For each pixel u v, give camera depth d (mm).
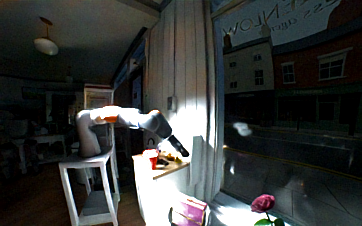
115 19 1458
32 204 1049
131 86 2408
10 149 1405
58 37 1601
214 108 845
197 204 494
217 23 970
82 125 877
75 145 1490
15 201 1098
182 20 1019
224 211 775
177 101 1134
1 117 3046
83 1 929
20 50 1899
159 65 1396
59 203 1072
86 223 789
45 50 1268
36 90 3467
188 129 1026
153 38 1530
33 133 1801
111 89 1380
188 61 987
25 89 3285
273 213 712
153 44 1528
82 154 875
